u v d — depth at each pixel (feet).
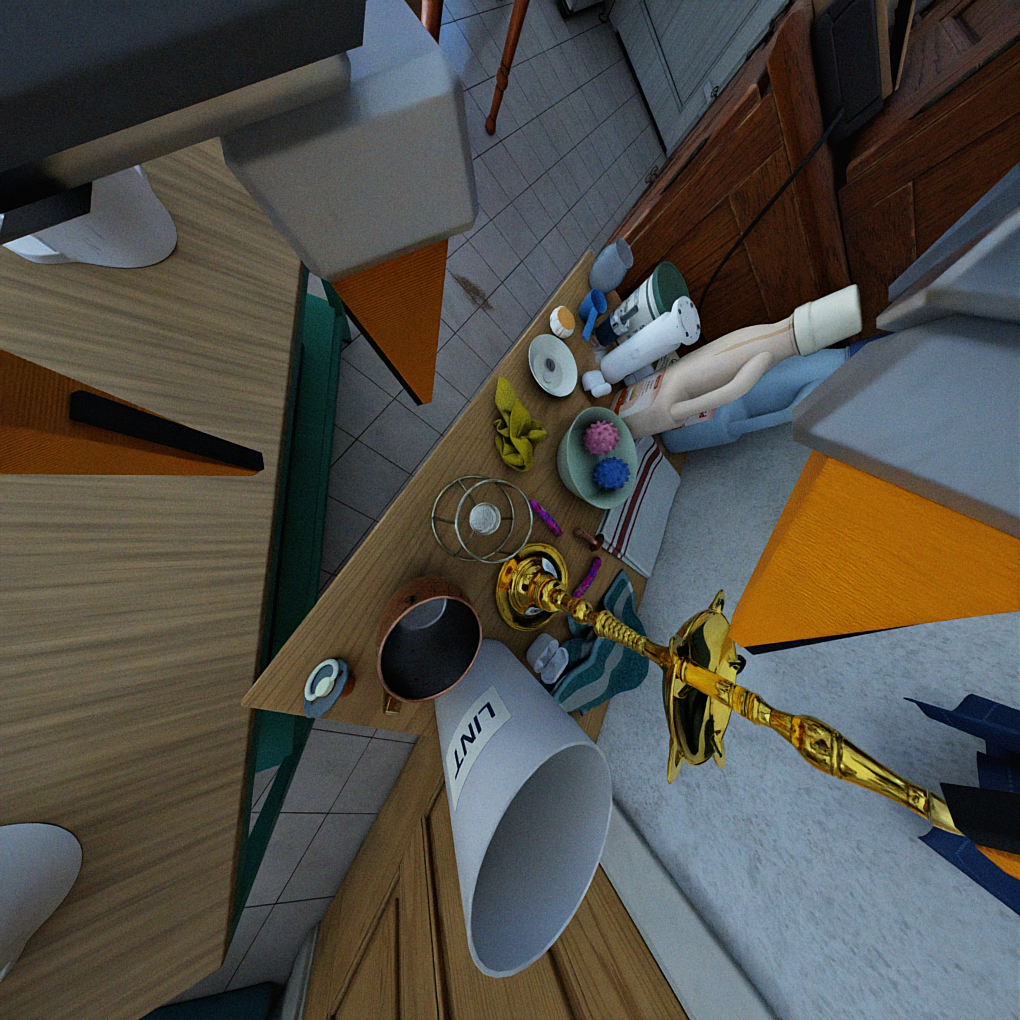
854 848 0.714
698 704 0.553
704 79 5.135
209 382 1.032
